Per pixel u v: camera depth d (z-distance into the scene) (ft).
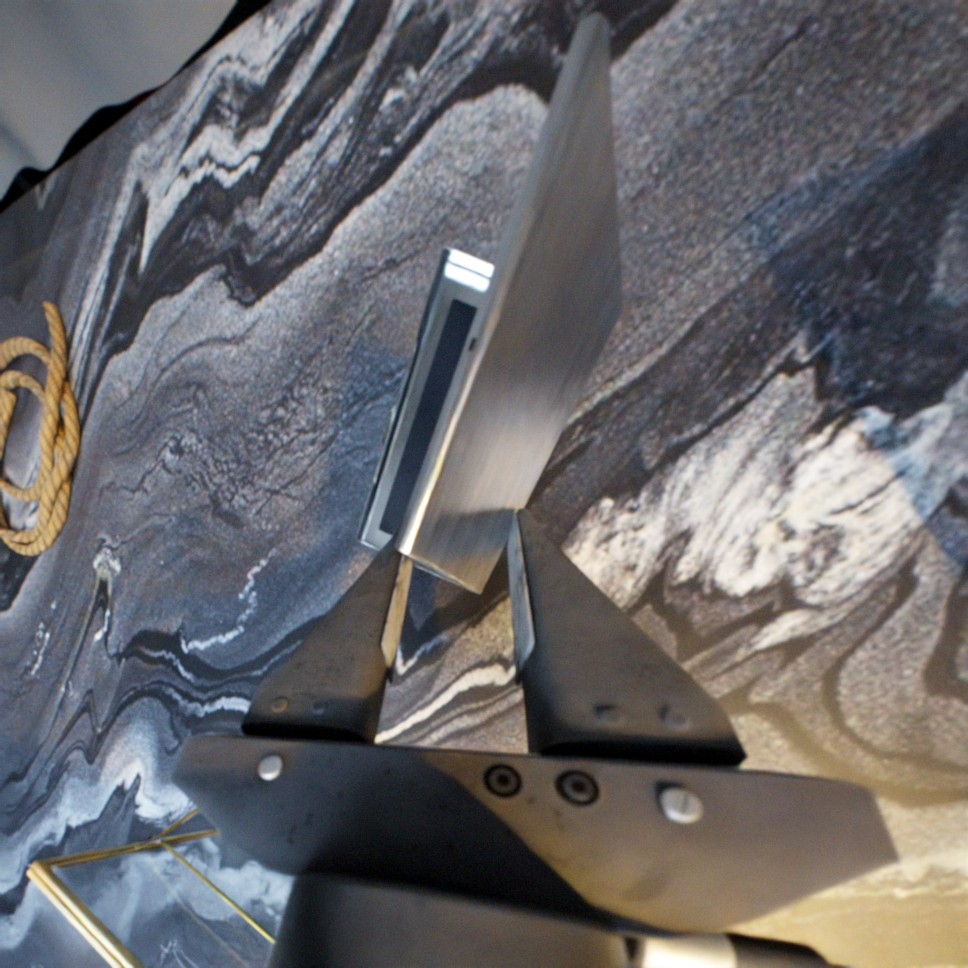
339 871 0.193
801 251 0.438
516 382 0.301
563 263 0.264
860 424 0.440
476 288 0.377
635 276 0.499
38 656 1.195
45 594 1.130
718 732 0.209
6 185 0.929
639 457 0.526
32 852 1.411
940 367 0.411
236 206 0.704
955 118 0.384
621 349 0.516
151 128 0.750
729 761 0.214
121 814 1.147
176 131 0.729
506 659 0.636
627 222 0.494
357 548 0.712
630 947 0.185
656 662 0.245
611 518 0.549
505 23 0.512
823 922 0.523
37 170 4.609
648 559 0.539
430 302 0.386
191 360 0.796
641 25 0.462
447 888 0.177
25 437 1.054
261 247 0.697
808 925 0.530
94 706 1.118
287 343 0.705
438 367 0.411
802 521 0.472
